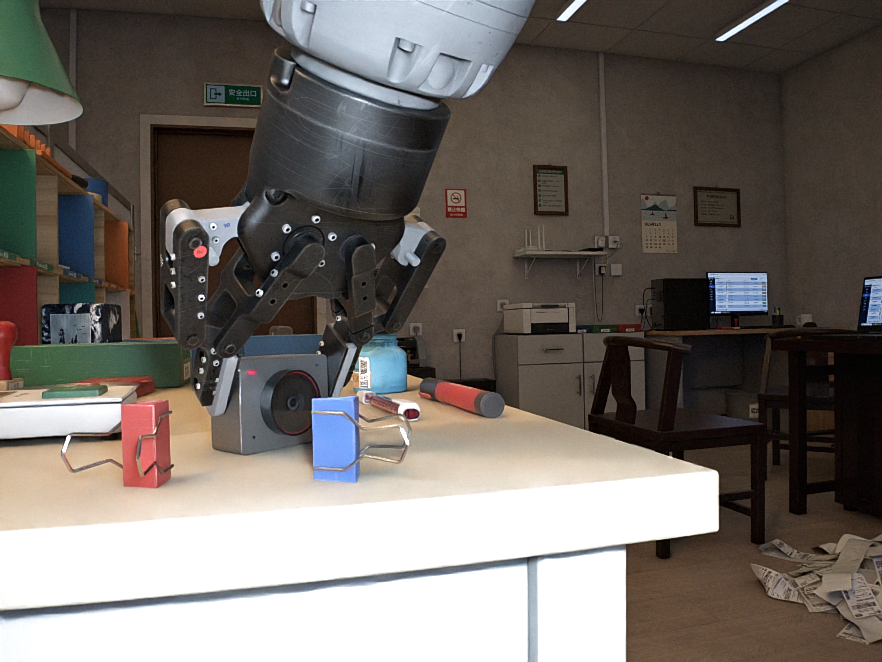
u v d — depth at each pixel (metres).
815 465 3.570
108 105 3.934
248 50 4.149
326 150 0.244
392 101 0.244
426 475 0.264
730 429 2.301
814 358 3.142
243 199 0.273
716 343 4.917
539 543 0.238
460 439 0.346
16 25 0.514
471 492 0.235
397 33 0.214
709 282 4.763
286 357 0.333
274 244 0.276
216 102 4.075
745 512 2.410
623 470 0.264
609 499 0.245
